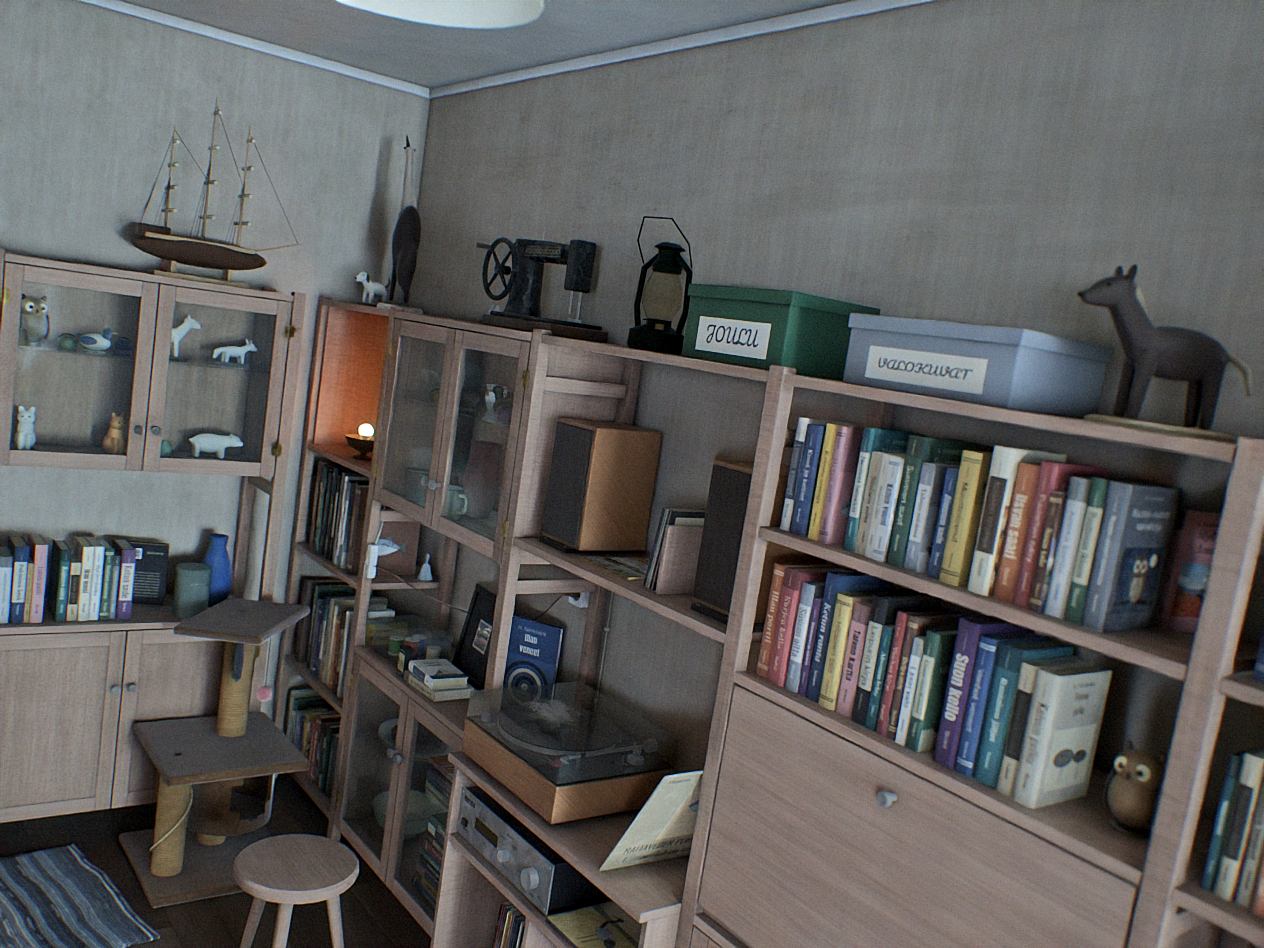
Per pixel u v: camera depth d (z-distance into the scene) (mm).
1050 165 1940
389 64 3607
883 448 1882
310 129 3693
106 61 3299
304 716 3856
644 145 2893
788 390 1999
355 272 3879
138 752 3423
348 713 3457
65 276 3050
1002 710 1640
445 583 3590
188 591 3450
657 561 2350
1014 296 1986
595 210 3061
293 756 3294
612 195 2999
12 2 3132
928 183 2150
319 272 3803
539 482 2773
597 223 3051
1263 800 1354
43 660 3209
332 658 3659
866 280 2266
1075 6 1914
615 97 3008
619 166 2979
